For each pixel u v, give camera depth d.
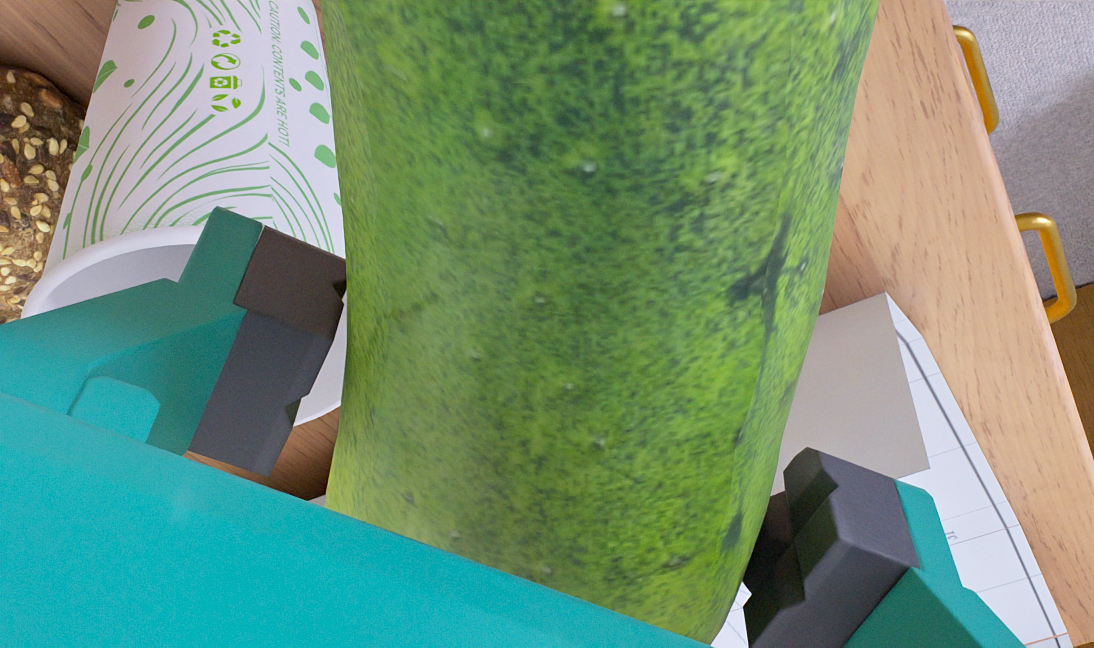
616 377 0.104
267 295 0.125
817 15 0.084
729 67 0.082
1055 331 1.939
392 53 0.088
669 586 0.126
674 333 0.101
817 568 0.138
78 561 0.080
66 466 0.085
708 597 0.132
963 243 0.502
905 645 0.137
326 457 0.571
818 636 0.143
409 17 0.083
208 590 0.083
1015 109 1.643
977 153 0.461
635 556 0.120
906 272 0.512
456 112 0.087
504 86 0.083
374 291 0.113
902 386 0.424
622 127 0.084
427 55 0.085
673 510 0.118
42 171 0.378
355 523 0.094
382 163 0.099
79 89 0.393
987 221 0.493
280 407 0.128
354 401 0.128
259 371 0.126
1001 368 0.576
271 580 0.086
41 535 0.080
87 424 0.091
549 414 0.108
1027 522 0.702
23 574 0.078
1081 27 1.545
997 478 0.658
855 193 0.471
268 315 0.123
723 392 0.109
